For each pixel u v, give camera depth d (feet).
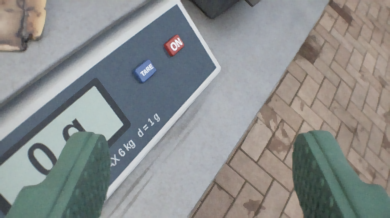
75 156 0.349
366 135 6.732
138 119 1.045
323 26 7.903
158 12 1.168
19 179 0.781
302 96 6.373
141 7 1.140
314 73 6.875
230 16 1.734
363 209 0.269
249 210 4.768
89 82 0.951
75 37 0.897
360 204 0.274
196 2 1.612
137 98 1.054
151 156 1.198
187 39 1.241
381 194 0.284
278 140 5.607
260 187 5.031
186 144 1.280
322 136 0.373
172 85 1.158
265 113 5.757
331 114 6.517
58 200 0.290
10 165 0.772
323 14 8.190
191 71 1.229
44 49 0.841
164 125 1.109
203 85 1.262
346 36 8.187
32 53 0.822
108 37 1.026
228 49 1.613
